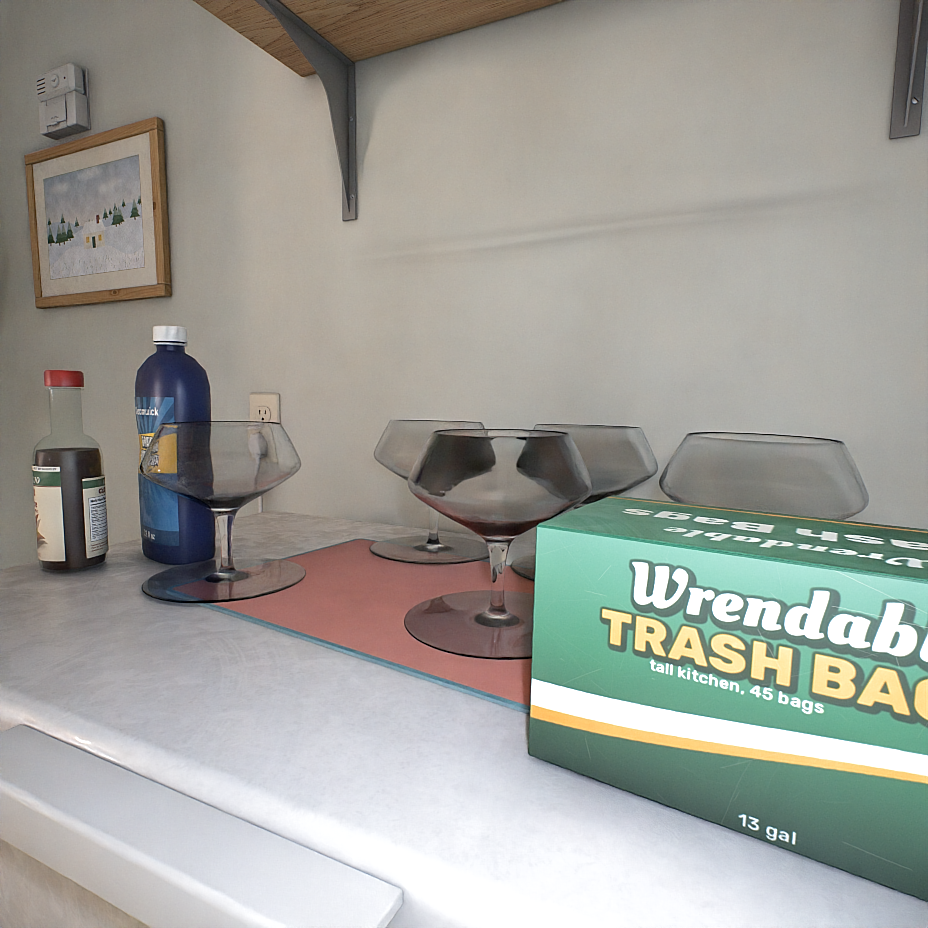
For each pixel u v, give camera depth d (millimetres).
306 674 396
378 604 525
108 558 673
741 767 249
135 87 1149
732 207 717
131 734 324
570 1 779
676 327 757
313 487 1041
